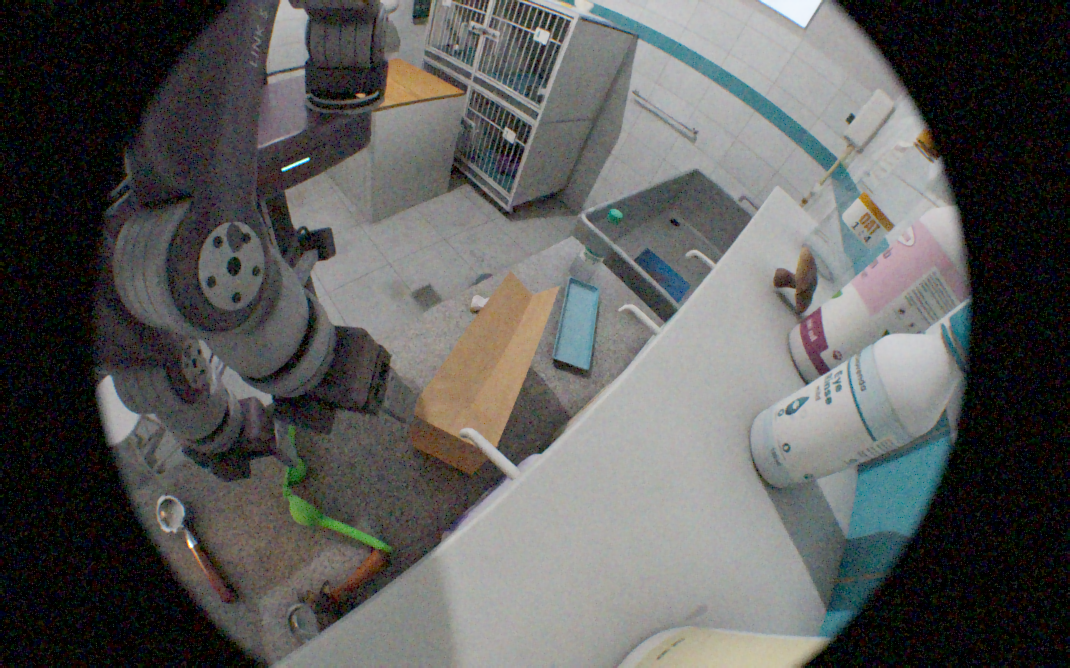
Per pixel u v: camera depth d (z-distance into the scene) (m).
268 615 0.332
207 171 0.088
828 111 1.165
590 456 0.134
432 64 2.062
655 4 1.445
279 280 0.144
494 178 2.327
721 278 0.239
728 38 1.314
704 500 0.135
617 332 0.888
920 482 0.115
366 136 0.458
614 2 1.584
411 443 0.589
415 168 1.960
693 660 0.065
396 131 1.629
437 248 2.065
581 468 0.130
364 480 0.524
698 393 0.169
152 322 0.095
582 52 1.506
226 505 0.404
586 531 0.115
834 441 0.111
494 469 0.608
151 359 0.135
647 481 0.134
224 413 0.220
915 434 0.082
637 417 0.150
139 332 0.123
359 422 0.577
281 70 1.799
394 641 0.075
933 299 0.117
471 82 1.923
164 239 0.079
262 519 0.419
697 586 0.110
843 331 0.173
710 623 0.101
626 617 0.098
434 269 1.969
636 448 0.141
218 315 0.105
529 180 2.193
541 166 2.158
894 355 0.091
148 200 0.085
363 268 1.823
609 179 2.347
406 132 1.688
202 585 0.308
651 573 0.111
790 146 1.409
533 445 0.657
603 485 0.128
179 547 0.323
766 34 1.166
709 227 1.955
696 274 1.771
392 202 2.024
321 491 0.486
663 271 1.655
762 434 0.151
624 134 2.084
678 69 1.607
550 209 2.628
